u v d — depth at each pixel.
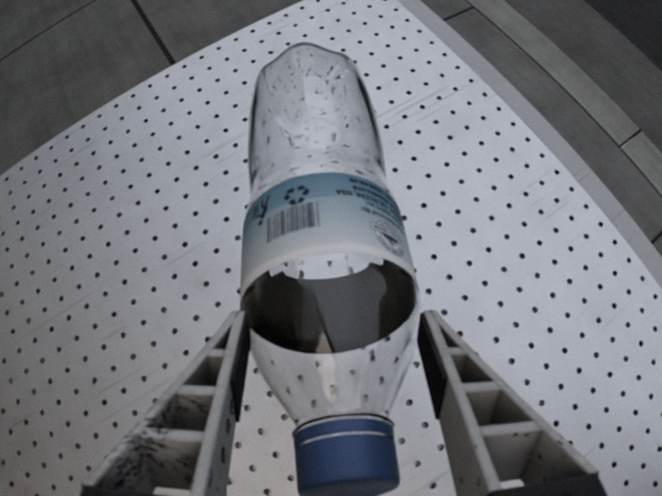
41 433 0.422
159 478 0.099
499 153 0.522
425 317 0.143
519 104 0.551
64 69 1.671
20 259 0.500
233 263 0.487
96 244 0.502
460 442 0.102
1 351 0.457
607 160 1.406
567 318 0.448
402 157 0.525
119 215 0.520
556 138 0.531
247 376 0.443
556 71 1.550
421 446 0.411
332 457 0.118
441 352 0.125
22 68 1.703
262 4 1.726
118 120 0.566
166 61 1.638
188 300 0.474
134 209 0.516
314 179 0.163
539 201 0.498
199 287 0.478
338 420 0.125
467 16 1.661
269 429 0.423
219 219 0.506
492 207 0.498
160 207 0.515
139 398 0.437
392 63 0.578
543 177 0.509
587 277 0.463
